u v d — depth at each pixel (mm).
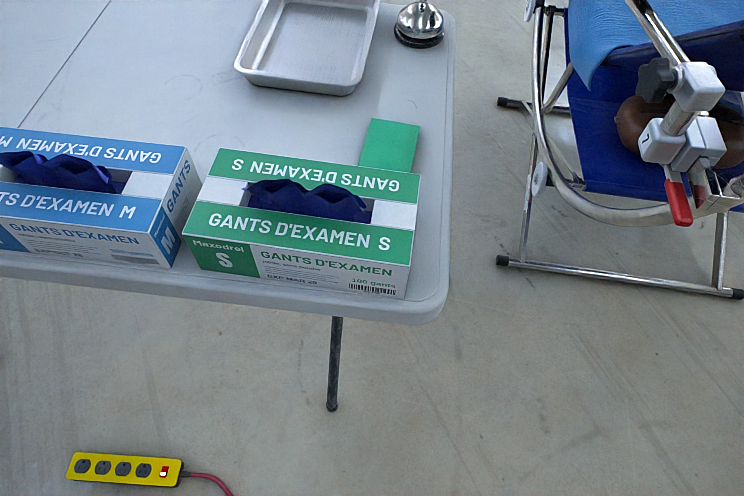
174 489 1090
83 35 790
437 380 1246
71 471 1074
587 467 1145
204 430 1161
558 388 1245
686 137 500
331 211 522
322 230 505
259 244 494
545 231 1515
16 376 1216
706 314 1376
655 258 1474
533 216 1546
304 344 1287
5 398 1186
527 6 1501
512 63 1968
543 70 1469
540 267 1415
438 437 1170
